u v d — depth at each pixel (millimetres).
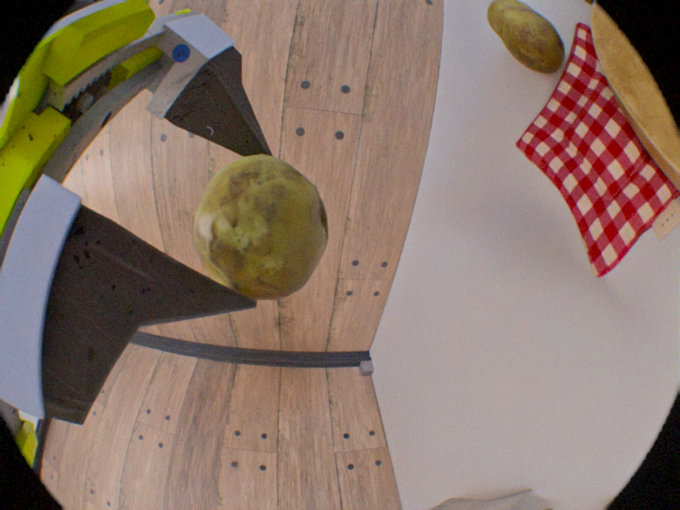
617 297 52
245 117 80
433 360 256
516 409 115
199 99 66
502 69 120
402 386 329
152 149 240
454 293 232
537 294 122
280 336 465
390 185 319
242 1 142
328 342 489
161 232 312
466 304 209
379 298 433
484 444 133
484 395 157
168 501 144
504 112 138
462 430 170
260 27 176
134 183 259
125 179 251
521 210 140
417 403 273
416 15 174
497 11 57
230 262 59
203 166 272
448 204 249
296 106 248
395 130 276
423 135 281
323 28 188
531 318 125
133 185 260
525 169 130
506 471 92
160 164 255
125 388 306
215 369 436
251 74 215
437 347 252
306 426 362
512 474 84
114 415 237
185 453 248
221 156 269
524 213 137
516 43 63
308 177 302
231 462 265
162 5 99
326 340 485
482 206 189
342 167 299
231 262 59
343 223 344
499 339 156
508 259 156
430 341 270
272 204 56
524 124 119
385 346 425
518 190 141
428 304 286
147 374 363
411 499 203
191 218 309
